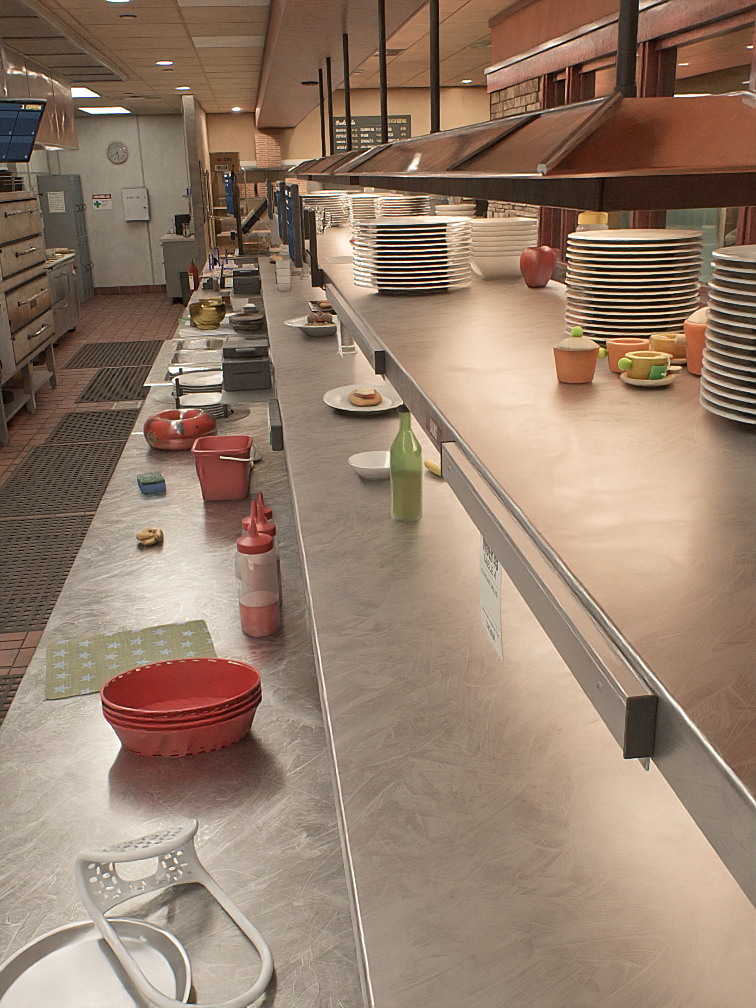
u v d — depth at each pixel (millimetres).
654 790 971
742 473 856
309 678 1662
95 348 10429
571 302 1475
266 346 3045
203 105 12870
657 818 930
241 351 3018
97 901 1125
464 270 2201
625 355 1198
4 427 6677
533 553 710
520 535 745
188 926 1122
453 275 2112
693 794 478
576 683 1176
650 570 659
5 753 1472
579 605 624
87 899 1121
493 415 1082
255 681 1504
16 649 3790
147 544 2277
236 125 14635
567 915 813
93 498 5552
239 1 5205
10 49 6415
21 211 7111
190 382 3840
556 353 1220
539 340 1535
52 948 1086
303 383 2894
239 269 5507
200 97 11529
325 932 1106
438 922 810
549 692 1158
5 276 6802
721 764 448
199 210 11412
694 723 479
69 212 13821
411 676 1204
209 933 1110
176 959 1060
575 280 1505
